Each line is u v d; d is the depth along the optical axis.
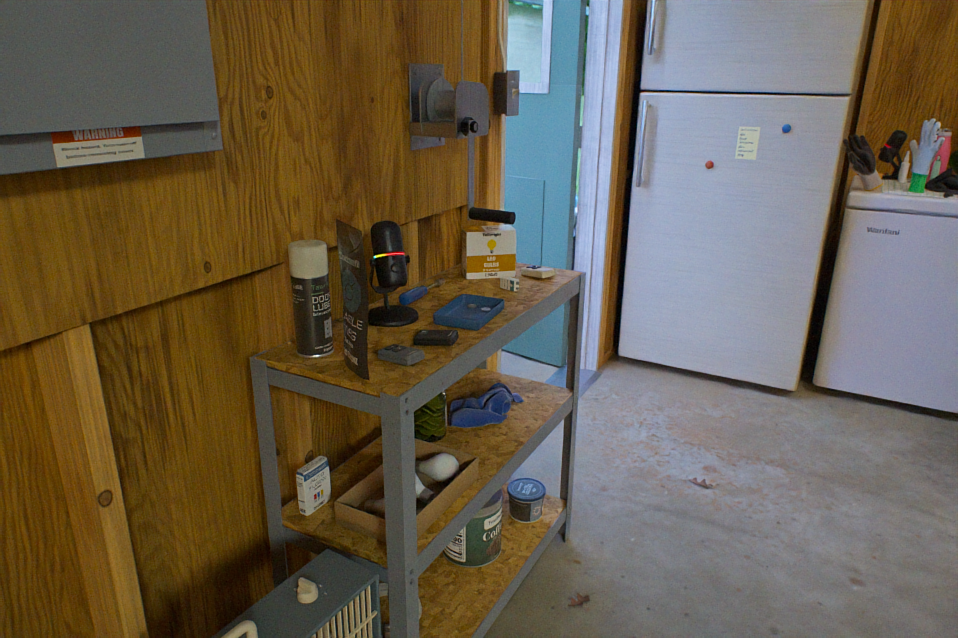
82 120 0.768
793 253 2.711
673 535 2.038
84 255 0.927
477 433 1.642
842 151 2.770
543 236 3.013
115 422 1.125
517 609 1.753
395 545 1.184
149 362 1.162
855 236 2.688
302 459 1.415
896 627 1.719
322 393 1.164
